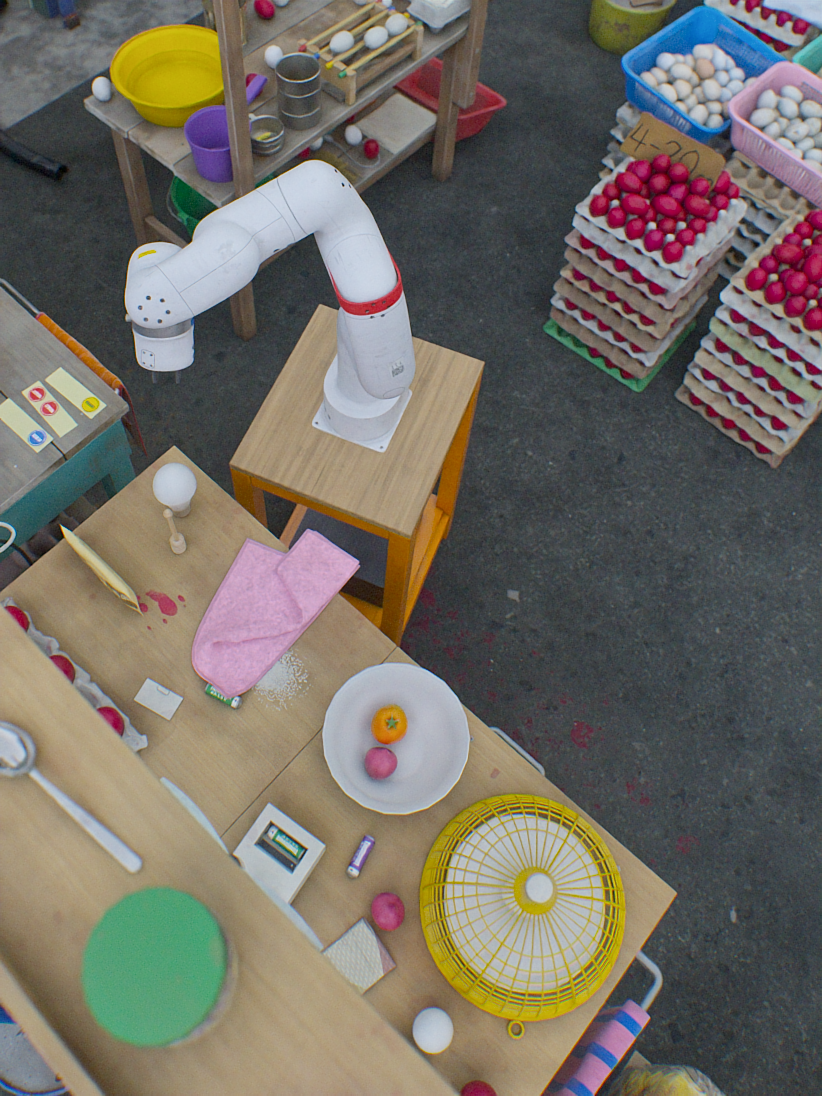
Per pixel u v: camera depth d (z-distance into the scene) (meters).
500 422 2.403
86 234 2.725
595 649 2.078
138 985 0.487
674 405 2.444
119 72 2.162
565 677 2.042
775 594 2.157
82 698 0.666
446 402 1.656
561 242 2.751
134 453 2.327
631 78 2.524
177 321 1.183
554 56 3.233
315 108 2.157
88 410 1.524
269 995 0.566
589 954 1.040
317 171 1.175
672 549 2.216
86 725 0.655
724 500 2.292
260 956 0.578
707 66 2.609
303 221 1.184
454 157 2.939
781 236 2.155
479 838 1.169
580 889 1.068
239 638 1.308
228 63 1.790
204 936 0.501
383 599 1.754
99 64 3.152
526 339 2.552
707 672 2.052
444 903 1.122
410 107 2.761
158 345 1.254
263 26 2.402
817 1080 1.624
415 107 2.764
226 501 1.442
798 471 2.341
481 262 2.701
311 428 1.620
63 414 1.520
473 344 2.538
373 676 1.245
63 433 1.500
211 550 1.396
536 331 2.568
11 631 0.691
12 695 0.665
